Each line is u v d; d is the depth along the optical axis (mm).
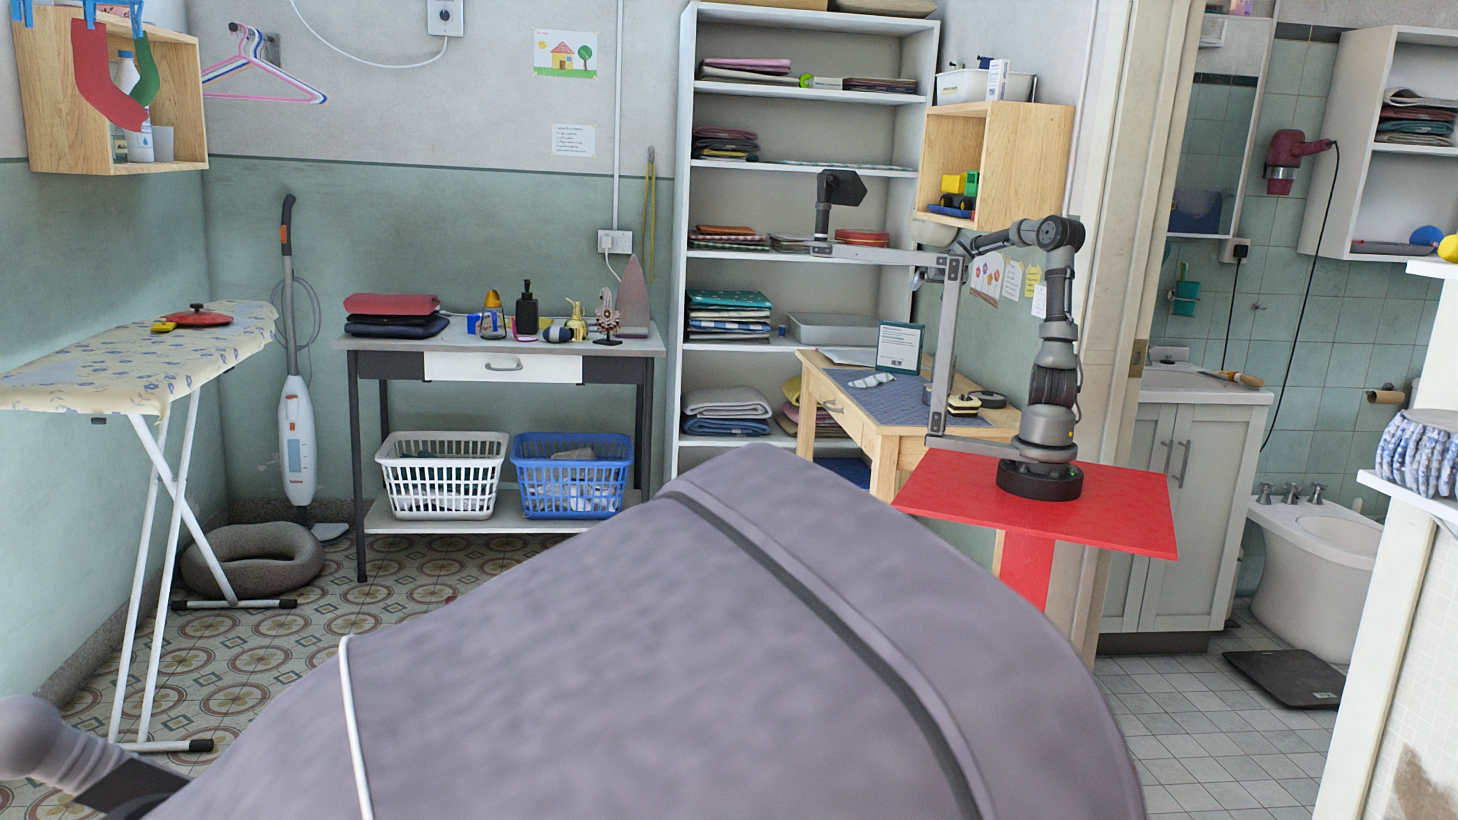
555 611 526
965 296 2945
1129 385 2281
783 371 3689
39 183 2276
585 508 3308
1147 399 2676
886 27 3194
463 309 3476
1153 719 2623
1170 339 3132
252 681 2562
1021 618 419
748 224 3522
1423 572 1328
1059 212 2362
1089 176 2203
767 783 381
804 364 3165
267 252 3332
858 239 3327
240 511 3551
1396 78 2987
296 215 3313
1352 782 1432
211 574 2944
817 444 3439
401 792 422
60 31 2171
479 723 459
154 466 2448
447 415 3569
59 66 2189
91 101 1914
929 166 2733
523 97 3316
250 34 2939
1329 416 3293
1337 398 3278
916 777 378
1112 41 2115
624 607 510
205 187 3250
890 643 425
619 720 431
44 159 2234
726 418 3473
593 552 575
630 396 3648
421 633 550
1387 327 3233
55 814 2035
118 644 2694
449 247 3413
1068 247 1956
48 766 583
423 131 3300
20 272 2204
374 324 2975
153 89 2132
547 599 540
